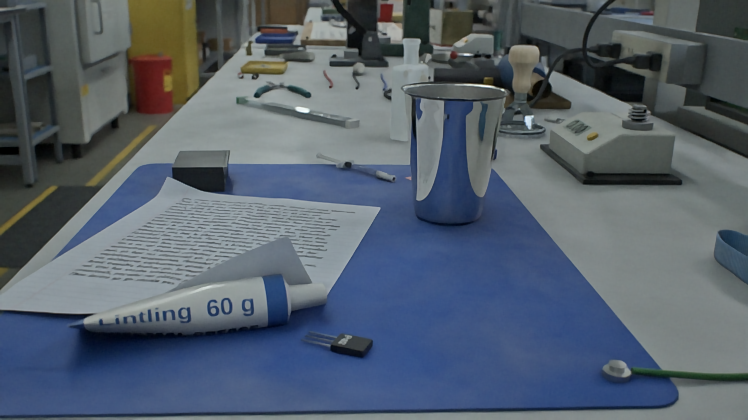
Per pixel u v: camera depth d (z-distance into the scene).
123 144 4.789
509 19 2.019
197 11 9.021
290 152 0.912
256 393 0.394
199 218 0.661
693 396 0.404
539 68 1.282
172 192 0.724
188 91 6.138
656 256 0.603
